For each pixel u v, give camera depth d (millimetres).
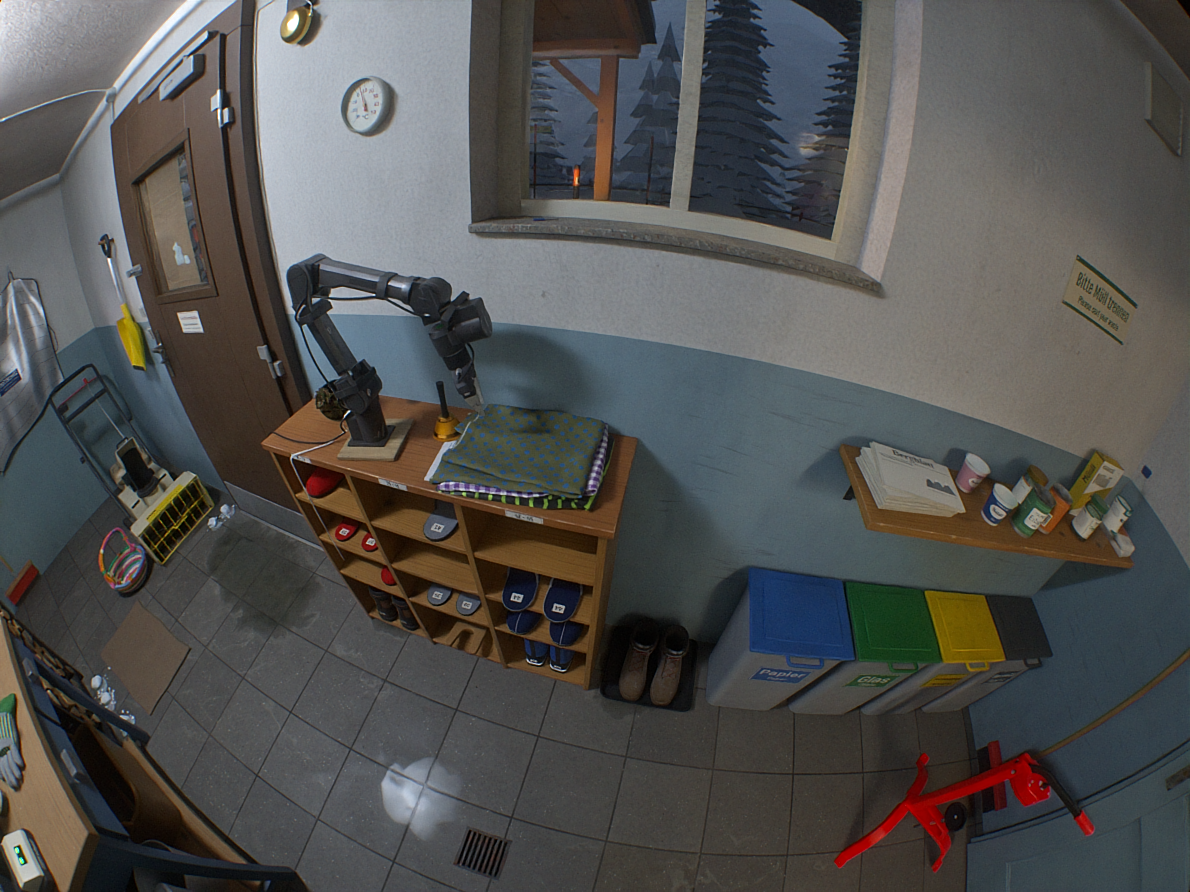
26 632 478
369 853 753
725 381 814
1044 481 585
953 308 571
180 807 559
